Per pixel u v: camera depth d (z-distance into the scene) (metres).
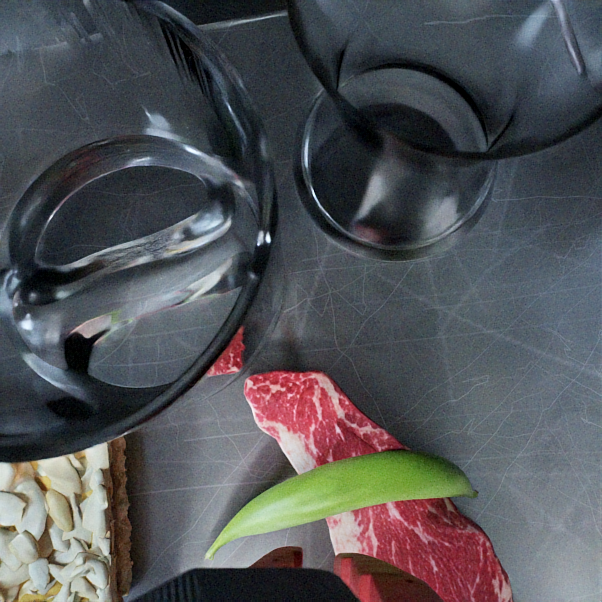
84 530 0.152
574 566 0.168
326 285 0.179
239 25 0.191
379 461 0.150
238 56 0.190
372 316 0.178
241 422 0.173
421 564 0.157
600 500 0.171
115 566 0.153
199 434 0.172
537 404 0.175
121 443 0.166
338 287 0.179
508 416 0.174
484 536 0.159
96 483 0.152
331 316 0.178
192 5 0.213
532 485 0.171
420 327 0.178
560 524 0.170
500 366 0.176
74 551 0.151
